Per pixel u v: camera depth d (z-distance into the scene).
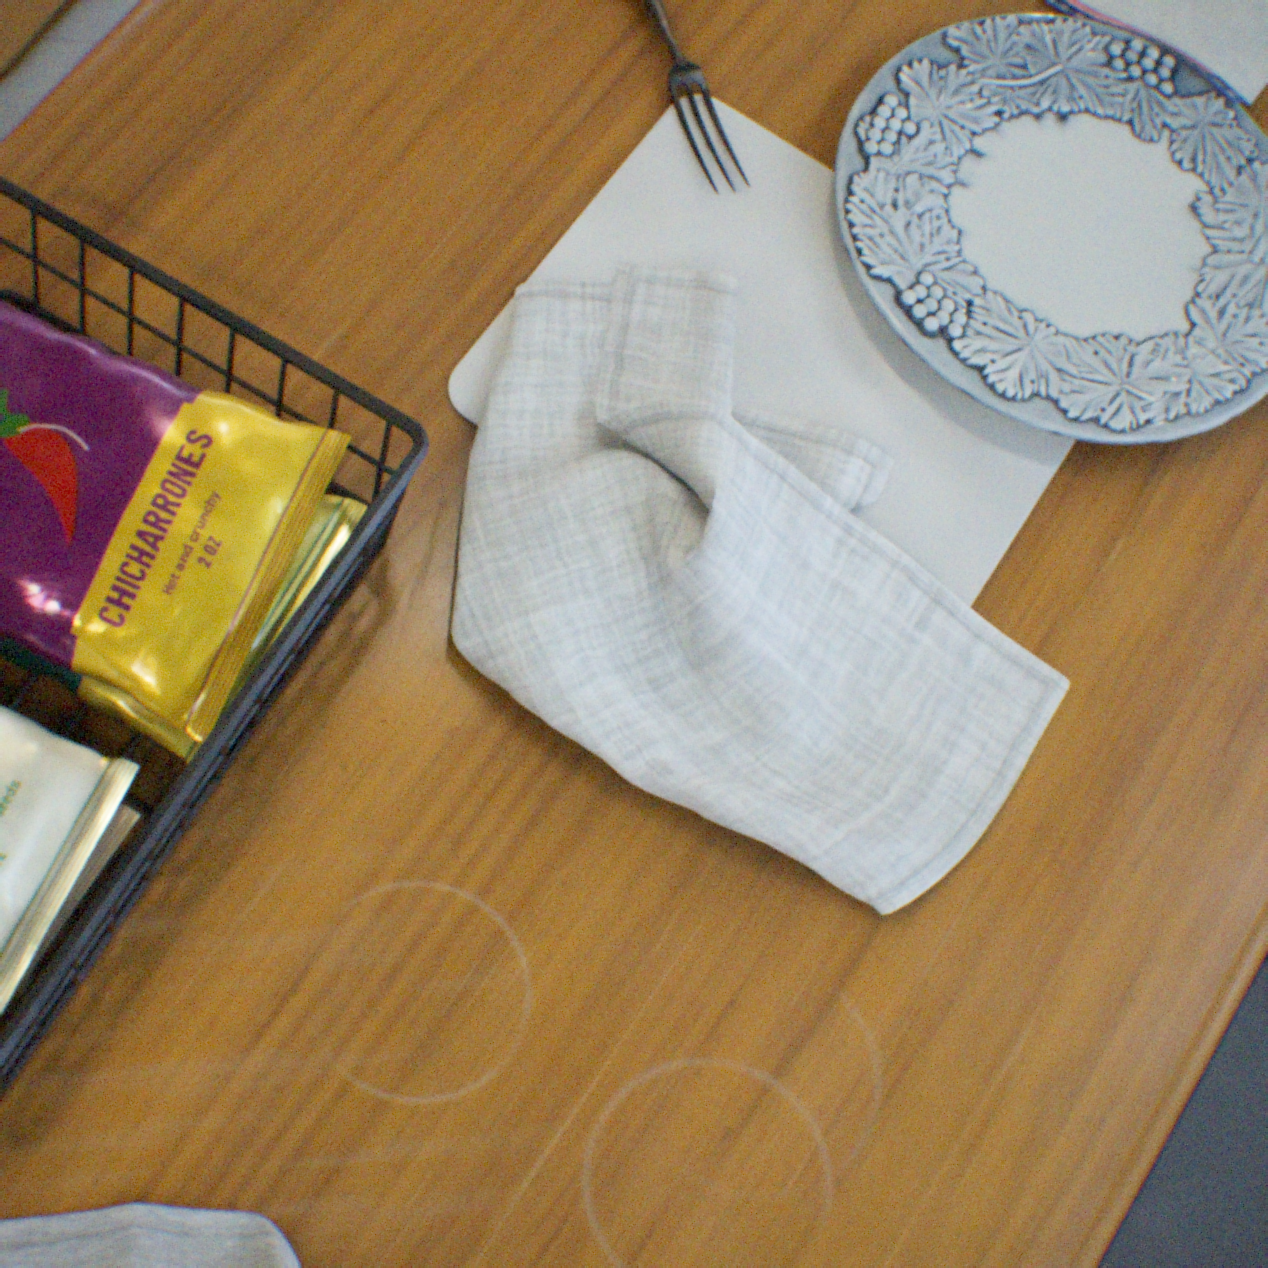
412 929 0.792
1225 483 0.910
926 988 0.809
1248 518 0.905
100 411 0.784
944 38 0.958
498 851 0.808
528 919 0.799
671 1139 0.775
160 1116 0.754
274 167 0.906
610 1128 0.774
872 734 0.843
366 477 0.857
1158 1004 0.819
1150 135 0.958
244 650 0.776
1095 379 0.899
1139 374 0.903
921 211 0.920
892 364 0.908
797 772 0.832
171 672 0.767
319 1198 0.751
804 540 0.851
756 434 0.883
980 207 0.930
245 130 0.911
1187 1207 1.883
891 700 0.848
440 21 0.945
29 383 0.785
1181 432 0.894
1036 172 0.942
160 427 0.782
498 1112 0.771
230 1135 0.755
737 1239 0.765
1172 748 0.860
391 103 0.925
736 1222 0.767
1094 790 0.849
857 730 0.842
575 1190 0.764
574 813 0.817
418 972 0.786
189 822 0.792
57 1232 0.731
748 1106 0.784
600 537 0.835
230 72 0.921
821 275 0.919
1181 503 0.903
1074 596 0.880
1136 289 0.925
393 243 0.899
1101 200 0.941
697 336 0.890
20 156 0.892
